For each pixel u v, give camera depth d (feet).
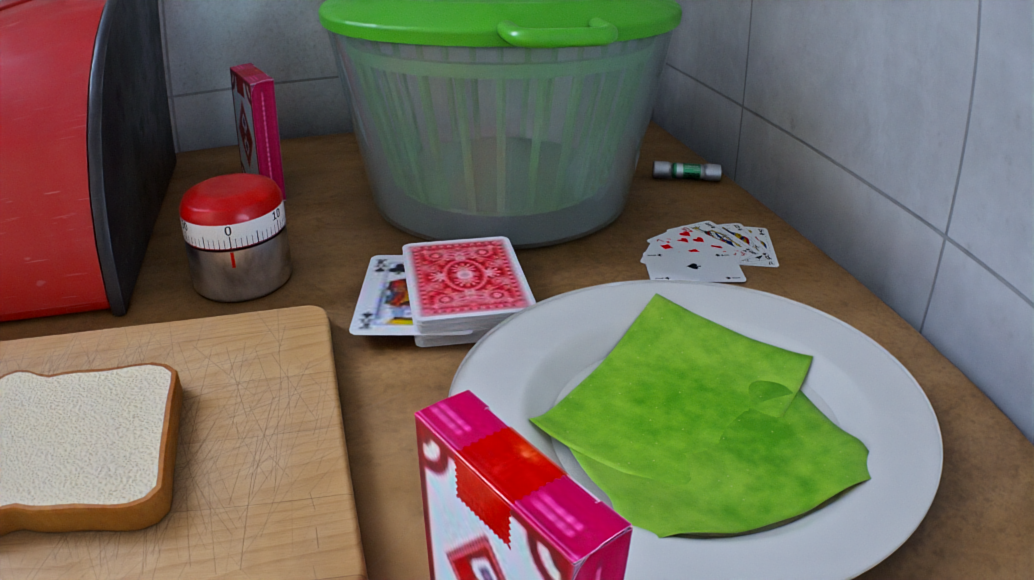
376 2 1.454
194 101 2.201
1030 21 0.989
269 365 1.201
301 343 1.258
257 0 2.112
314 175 2.018
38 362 1.179
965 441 1.065
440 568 0.757
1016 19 1.027
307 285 1.506
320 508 0.933
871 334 1.349
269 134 1.776
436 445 0.665
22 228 1.290
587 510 0.578
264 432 1.058
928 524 0.919
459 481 0.649
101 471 0.902
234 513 0.915
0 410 0.988
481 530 0.645
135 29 1.607
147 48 1.748
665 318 1.310
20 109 1.290
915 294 1.451
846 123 1.608
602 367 1.235
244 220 1.372
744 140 2.056
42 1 1.494
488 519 0.626
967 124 1.231
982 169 1.211
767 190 1.978
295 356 1.225
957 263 1.314
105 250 1.331
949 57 1.242
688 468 1.027
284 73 2.237
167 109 2.006
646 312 1.315
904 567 0.857
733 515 0.937
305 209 1.826
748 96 2.000
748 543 0.865
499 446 0.643
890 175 1.487
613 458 1.041
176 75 2.148
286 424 1.075
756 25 1.899
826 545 0.845
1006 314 1.186
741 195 1.913
